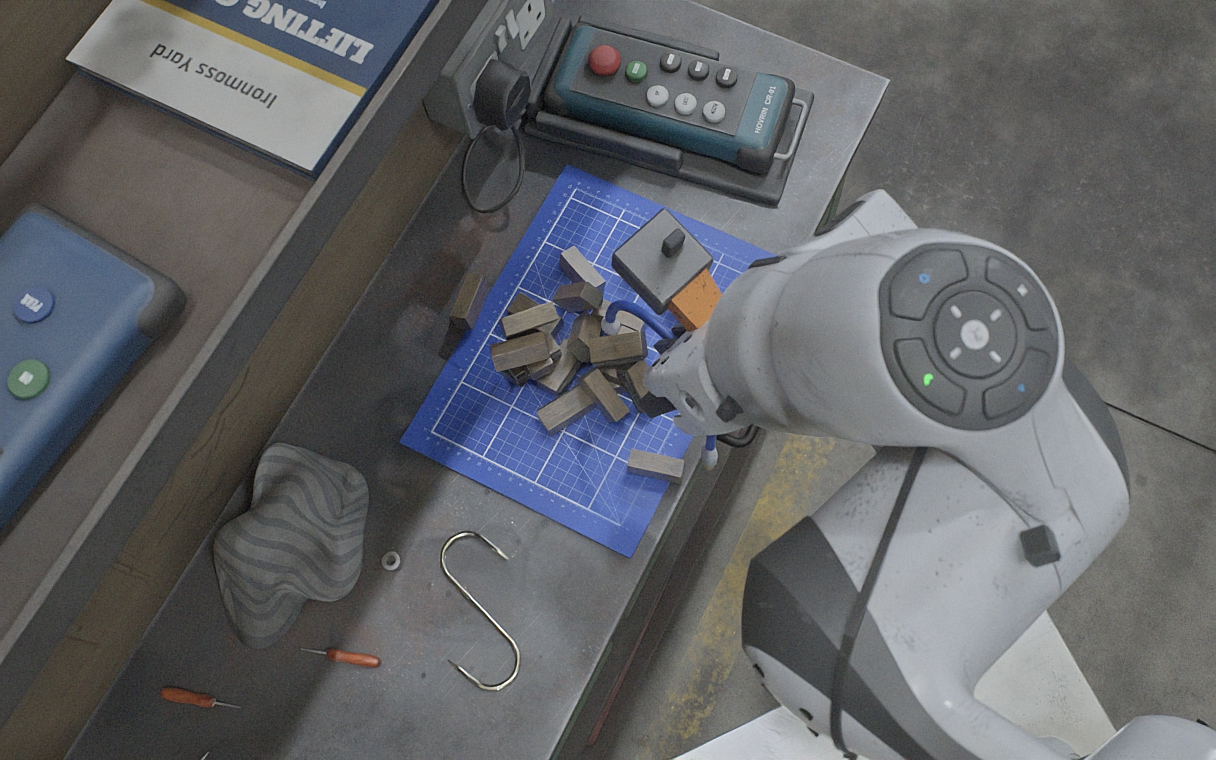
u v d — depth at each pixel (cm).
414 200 100.6
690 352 60.2
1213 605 174.5
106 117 56.4
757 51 107.2
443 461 93.2
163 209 54.5
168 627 89.3
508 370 94.2
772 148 98.3
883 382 39.8
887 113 207.2
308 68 55.7
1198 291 193.1
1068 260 195.8
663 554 129.8
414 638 88.6
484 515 91.9
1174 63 209.5
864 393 41.0
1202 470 182.1
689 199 101.7
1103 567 177.0
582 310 95.6
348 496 90.8
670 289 62.1
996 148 204.0
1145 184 200.7
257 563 86.0
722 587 177.3
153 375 51.4
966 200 200.4
